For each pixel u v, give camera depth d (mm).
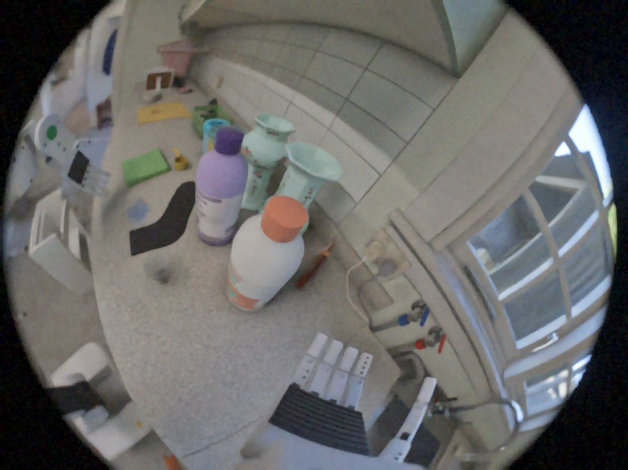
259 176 461
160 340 238
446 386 367
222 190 286
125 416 213
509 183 194
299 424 76
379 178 408
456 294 304
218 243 408
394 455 51
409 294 431
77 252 525
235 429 192
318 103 441
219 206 313
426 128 287
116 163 371
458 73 167
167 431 124
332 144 461
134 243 305
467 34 75
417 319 371
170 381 199
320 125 465
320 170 384
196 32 736
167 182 445
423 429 310
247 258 212
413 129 304
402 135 326
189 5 301
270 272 218
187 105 774
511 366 211
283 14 278
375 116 351
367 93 338
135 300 250
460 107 215
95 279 207
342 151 448
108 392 275
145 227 340
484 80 146
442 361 378
